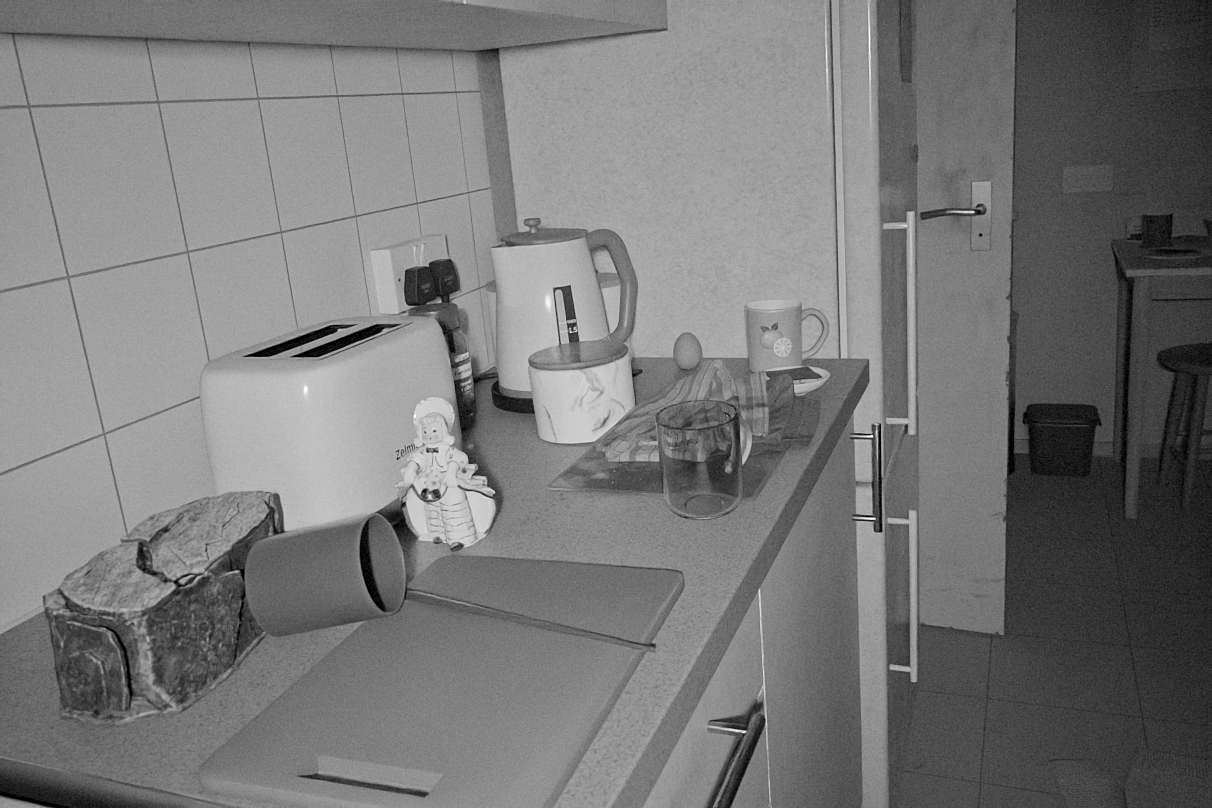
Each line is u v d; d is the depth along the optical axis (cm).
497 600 83.2
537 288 136.1
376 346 99.4
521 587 85.1
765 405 122.4
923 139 223.8
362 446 96.8
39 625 89.0
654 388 146.3
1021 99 336.2
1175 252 290.6
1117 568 276.6
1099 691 222.9
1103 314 345.4
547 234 137.4
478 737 64.9
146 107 101.9
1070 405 349.7
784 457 113.6
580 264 138.0
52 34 92.0
